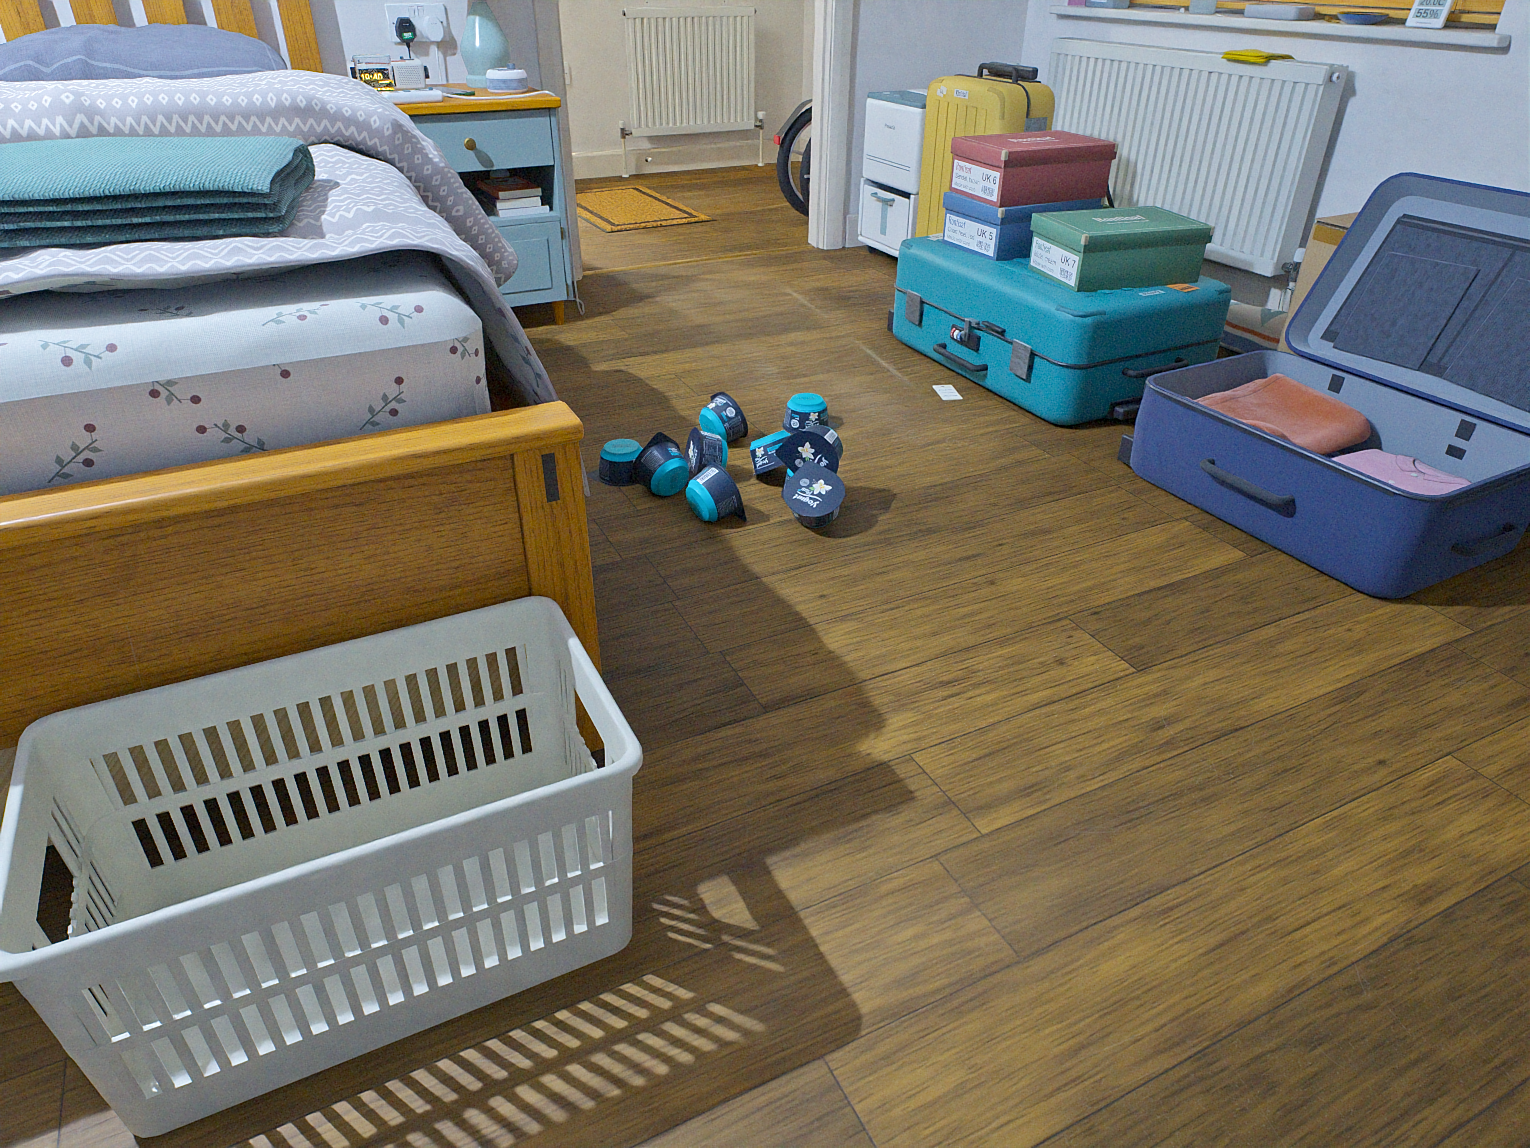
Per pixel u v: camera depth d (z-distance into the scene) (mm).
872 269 3194
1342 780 1227
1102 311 1999
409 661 1050
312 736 1156
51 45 1874
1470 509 1515
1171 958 1007
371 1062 907
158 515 882
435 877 837
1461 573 1642
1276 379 1943
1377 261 1938
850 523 1770
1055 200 2275
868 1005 960
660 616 1518
